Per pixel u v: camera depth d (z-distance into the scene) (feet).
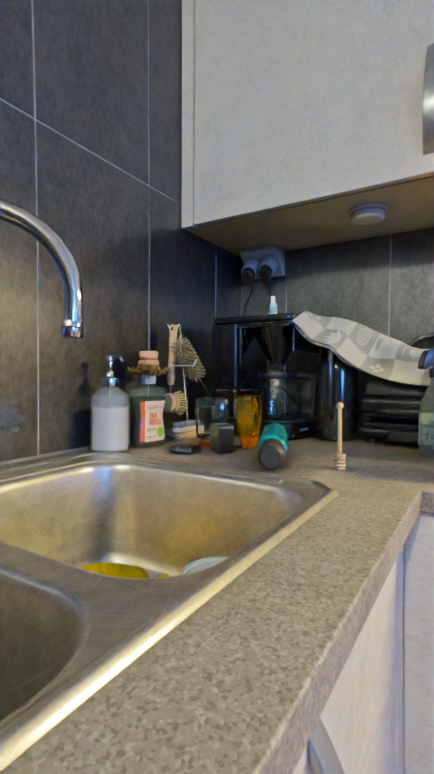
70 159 2.774
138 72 3.292
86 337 2.905
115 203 3.108
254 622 0.891
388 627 1.747
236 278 4.619
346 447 3.076
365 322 4.029
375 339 3.335
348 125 3.006
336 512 1.608
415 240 3.801
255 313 4.620
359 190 3.006
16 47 2.464
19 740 0.597
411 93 2.801
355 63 2.978
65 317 1.668
